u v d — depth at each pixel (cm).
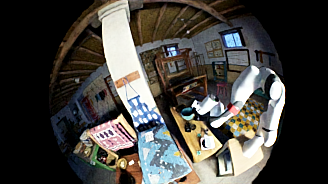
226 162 32.8
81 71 104.5
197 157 40.5
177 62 342.4
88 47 61.9
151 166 20.7
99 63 188.7
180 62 347.2
